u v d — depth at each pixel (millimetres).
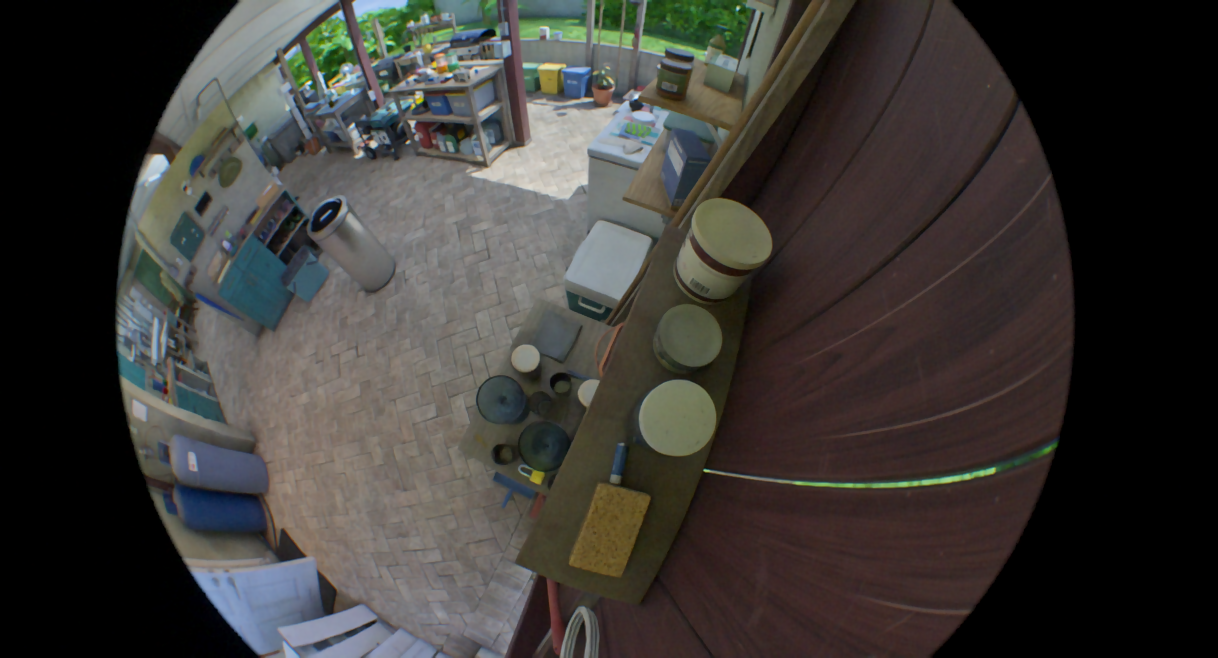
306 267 1689
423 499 1367
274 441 1309
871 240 161
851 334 165
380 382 1644
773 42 305
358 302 1877
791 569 109
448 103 1961
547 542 283
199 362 1223
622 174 1447
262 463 1163
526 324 1008
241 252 1118
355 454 1419
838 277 202
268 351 1620
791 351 250
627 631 221
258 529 795
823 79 265
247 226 1187
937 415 67
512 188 2388
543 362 956
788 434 199
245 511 740
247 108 1468
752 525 177
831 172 243
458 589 1134
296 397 1509
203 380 1141
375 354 1720
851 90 186
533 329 1002
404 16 5540
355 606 867
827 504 117
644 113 1505
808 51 201
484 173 2473
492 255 2078
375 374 1663
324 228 1244
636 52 2565
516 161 2556
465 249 2095
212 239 855
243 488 810
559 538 286
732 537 192
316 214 1212
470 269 2023
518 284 1990
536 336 985
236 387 1400
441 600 1071
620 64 2840
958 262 68
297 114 2174
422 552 1211
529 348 845
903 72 84
